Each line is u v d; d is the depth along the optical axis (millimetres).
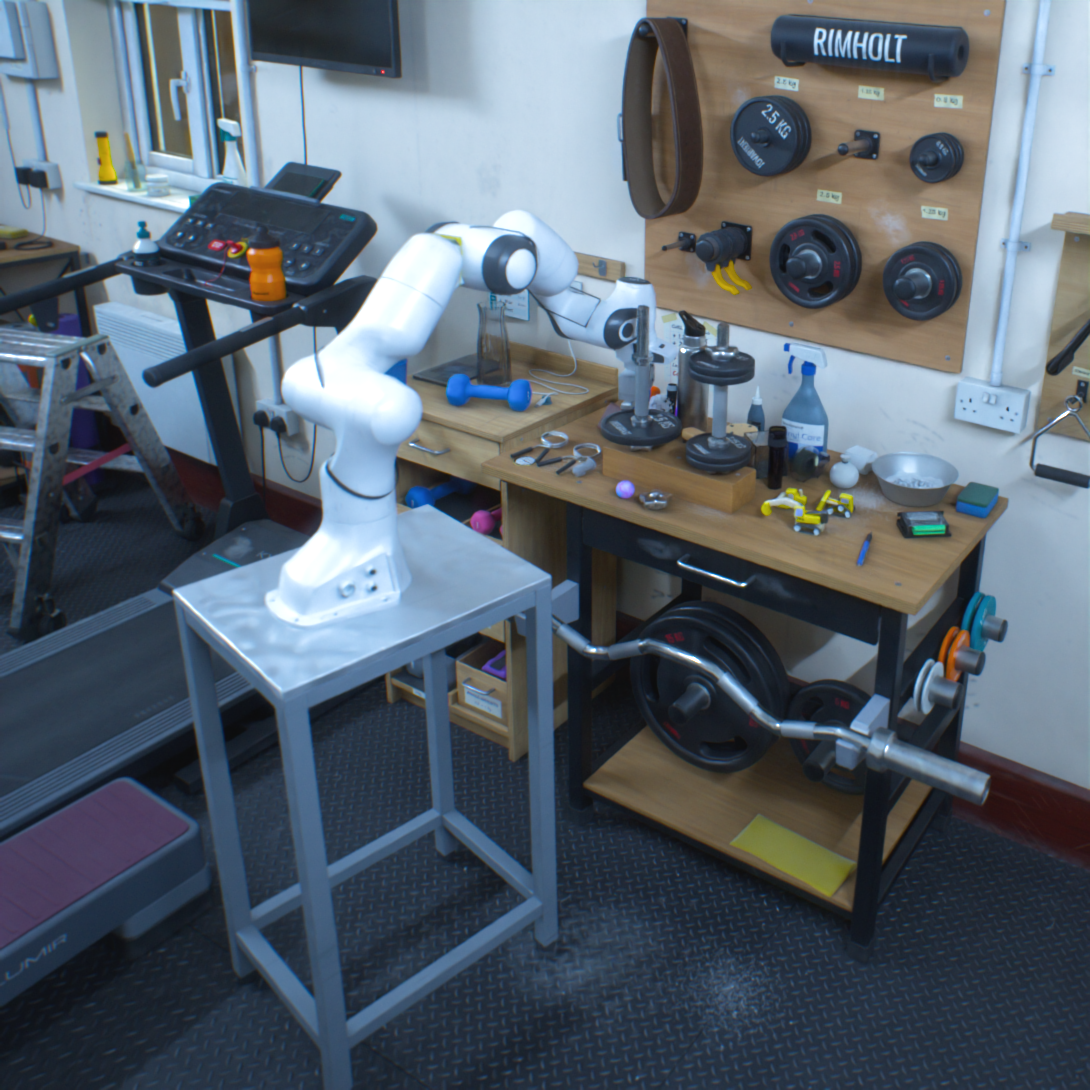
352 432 1640
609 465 2235
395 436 1646
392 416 1629
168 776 2514
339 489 1698
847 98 2239
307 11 2756
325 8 2723
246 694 2611
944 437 2358
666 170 2499
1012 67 2081
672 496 2176
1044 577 2333
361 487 1702
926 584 1912
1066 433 2203
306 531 3515
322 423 1681
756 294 2472
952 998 2095
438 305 1748
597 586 2813
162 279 2623
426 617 1733
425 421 2483
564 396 2607
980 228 2194
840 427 2479
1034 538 2320
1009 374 2247
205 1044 1906
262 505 3289
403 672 2830
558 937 2172
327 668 1589
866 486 2280
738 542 2012
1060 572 2312
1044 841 2474
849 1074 1927
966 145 2145
